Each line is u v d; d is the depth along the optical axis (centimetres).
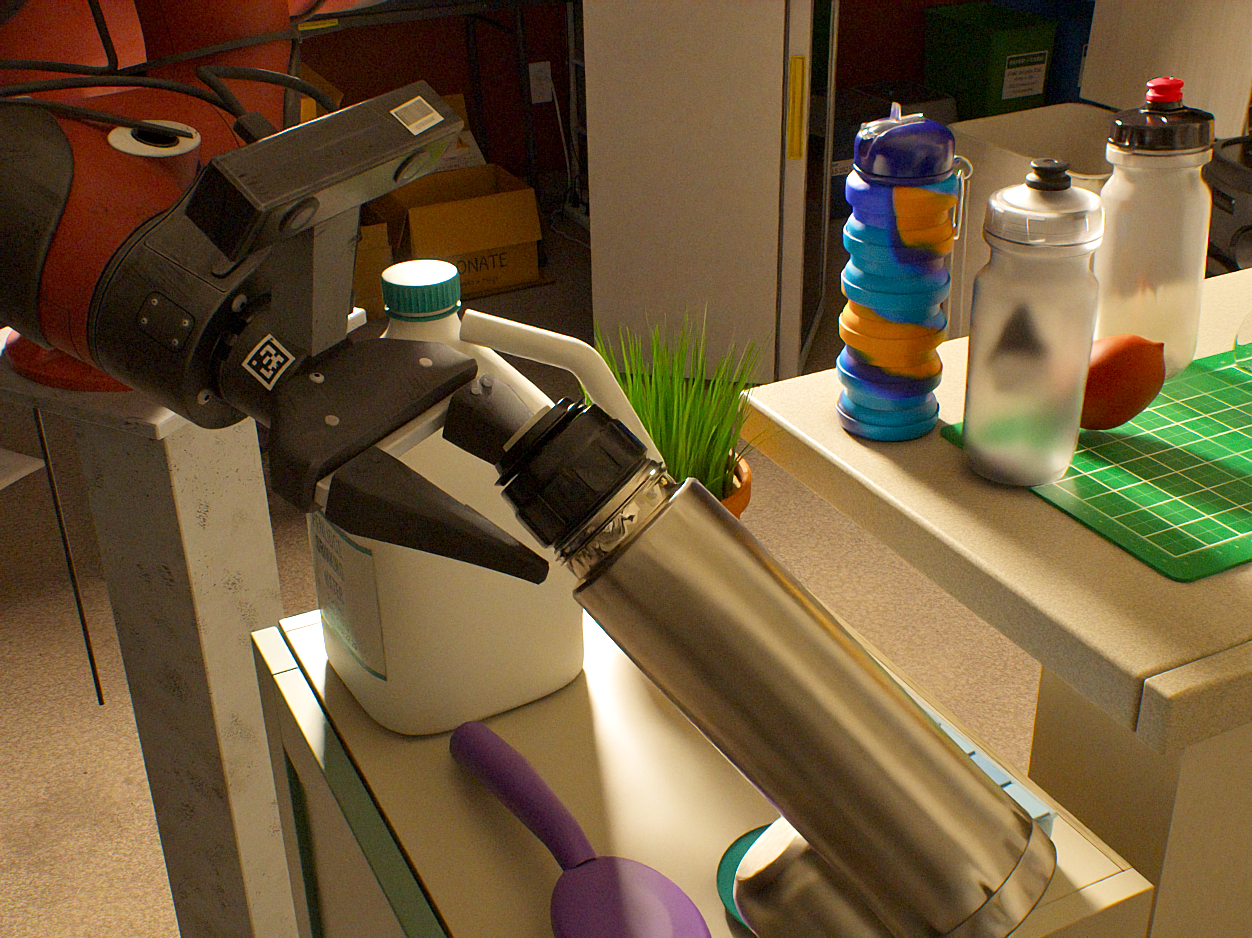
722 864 78.4
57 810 209.7
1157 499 92.1
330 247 59.1
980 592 87.2
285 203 53.0
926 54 480.9
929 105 453.5
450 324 84.7
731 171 306.2
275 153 53.9
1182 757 81.1
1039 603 82.9
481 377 64.6
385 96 59.3
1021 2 493.5
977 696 228.1
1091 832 81.1
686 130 304.6
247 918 139.1
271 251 61.9
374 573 84.1
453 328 84.9
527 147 383.6
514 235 376.0
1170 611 81.7
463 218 370.3
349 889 92.0
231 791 132.3
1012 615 85.0
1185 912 87.7
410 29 409.3
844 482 97.8
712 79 298.6
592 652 96.9
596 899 72.6
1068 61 464.9
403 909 77.3
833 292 377.8
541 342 83.7
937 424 102.5
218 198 52.6
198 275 61.0
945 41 470.3
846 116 414.3
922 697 92.0
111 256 61.7
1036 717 91.9
